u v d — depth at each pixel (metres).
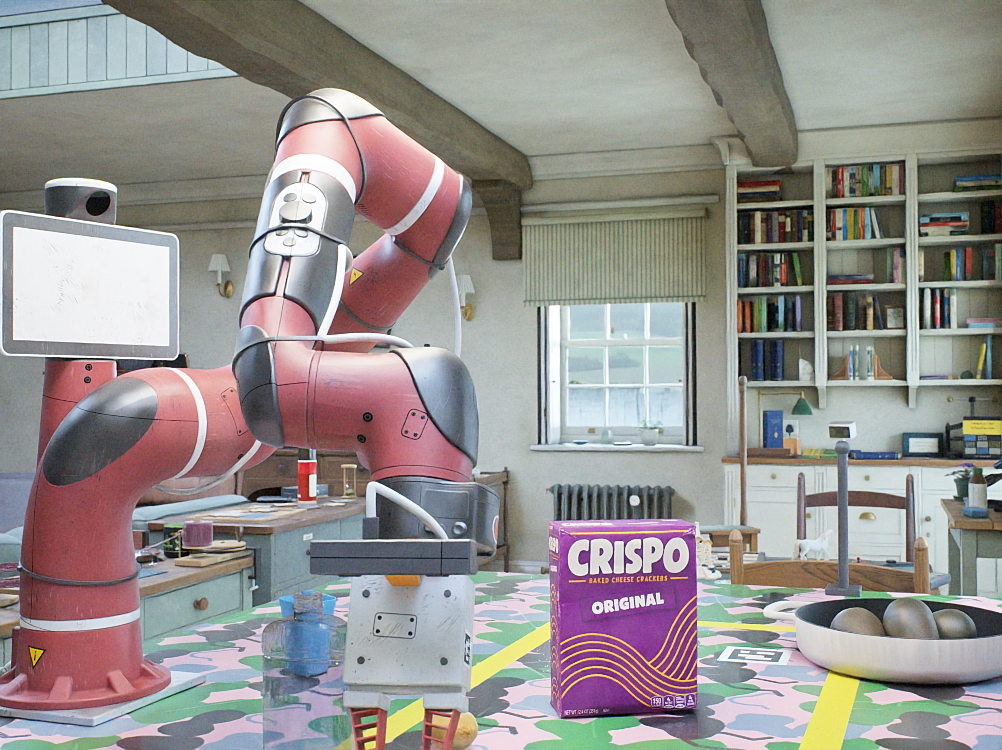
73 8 5.506
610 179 7.197
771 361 6.680
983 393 6.539
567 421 7.573
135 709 1.338
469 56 5.088
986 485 4.253
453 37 4.816
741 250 6.784
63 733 1.248
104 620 1.356
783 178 6.871
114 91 5.648
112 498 1.334
